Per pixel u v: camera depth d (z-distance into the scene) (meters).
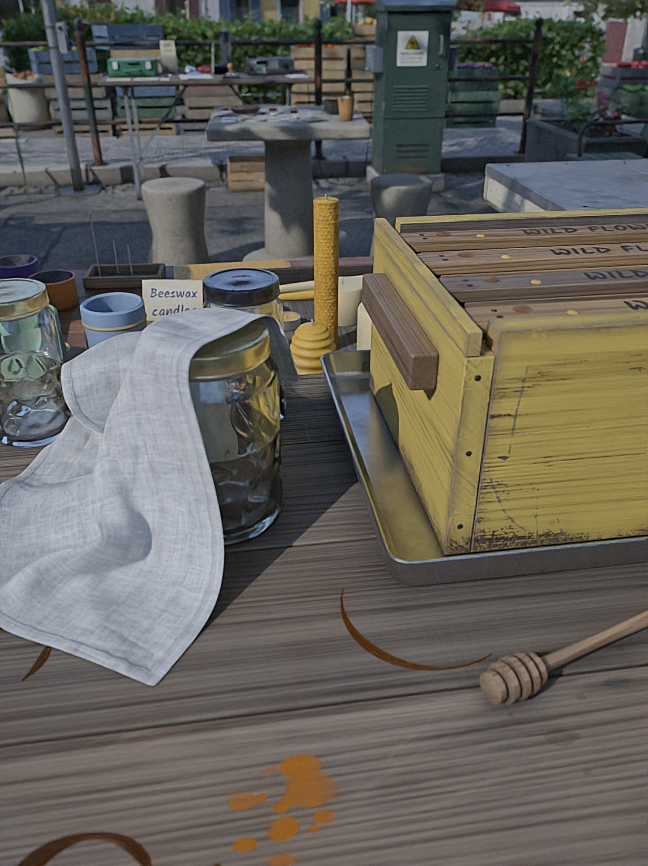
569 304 0.480
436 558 0.467
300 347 0.885
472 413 0.451
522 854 0.334
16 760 0.376
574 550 0.480
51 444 0.637
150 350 0.461
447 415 0.476
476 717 0.399
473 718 0.398
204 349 0.463
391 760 0.376
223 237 4.299
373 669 0.427
